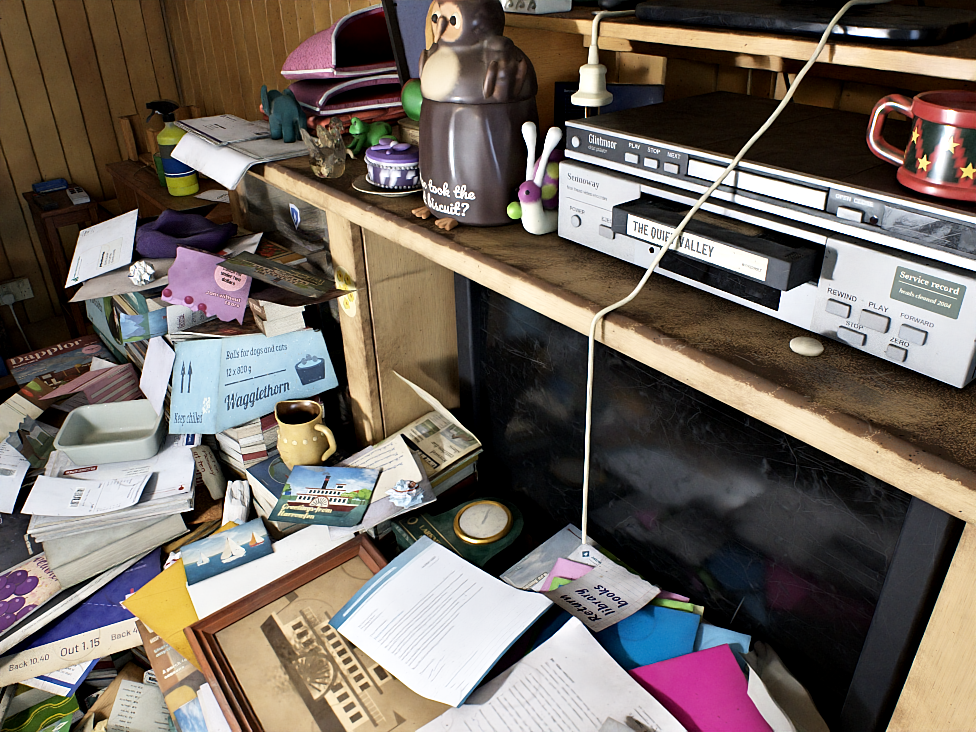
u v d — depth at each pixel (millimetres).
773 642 879
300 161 1172
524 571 1036
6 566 1254
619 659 888
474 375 1200
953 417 527
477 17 793
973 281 518
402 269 1177
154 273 1178
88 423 1558
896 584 712
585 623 890
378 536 1165
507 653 925
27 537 1306
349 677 979
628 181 737
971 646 538
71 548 1206
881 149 592
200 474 1400
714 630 901
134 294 1339
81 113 2801
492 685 870
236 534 1209
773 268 593
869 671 770
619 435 970
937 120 523
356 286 1139
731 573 892
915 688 588
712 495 876
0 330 2483
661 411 901
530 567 1040
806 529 791
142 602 1113
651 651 889
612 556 1036
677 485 915
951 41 631
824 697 849
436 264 1214
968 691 551
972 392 555
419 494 1105
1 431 1474
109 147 2905
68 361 1796
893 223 554
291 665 997
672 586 985
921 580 689
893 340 578
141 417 1380
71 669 1137
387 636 982
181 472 1291
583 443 1034
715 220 667
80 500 1245
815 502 773
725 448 841
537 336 1051
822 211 597
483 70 806
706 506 889
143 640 1076
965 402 543
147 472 1295
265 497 1240
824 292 611
